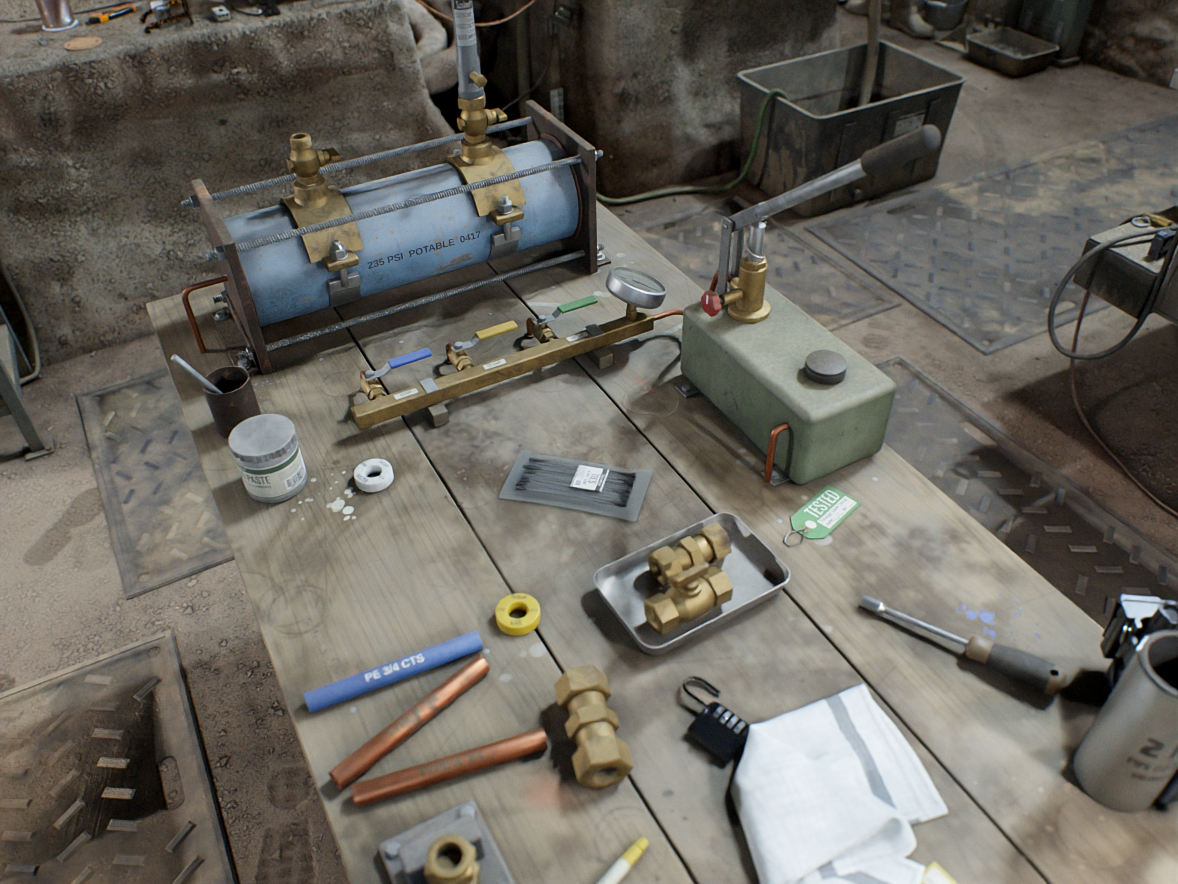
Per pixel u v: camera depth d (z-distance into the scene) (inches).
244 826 73.14
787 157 139.05
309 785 75.58
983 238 135.17
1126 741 34.82
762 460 52.58
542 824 37.33
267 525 49.79
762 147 143.60
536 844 36.74
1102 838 36.29
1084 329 118.82
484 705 41.42
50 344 118.07
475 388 56.18
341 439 54.74
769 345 51.91
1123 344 91.78
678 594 43.14
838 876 35.26
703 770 38.88
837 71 150.67
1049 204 142.53
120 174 113.37
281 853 71.47
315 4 114.43
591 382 58.11
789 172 140.00
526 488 50.84
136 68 106.53
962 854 36.00
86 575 92.53
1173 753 34.07
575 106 145.99
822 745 39.27
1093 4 182.09
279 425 50.31
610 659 43.05
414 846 34.52
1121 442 103.15
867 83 152.06
